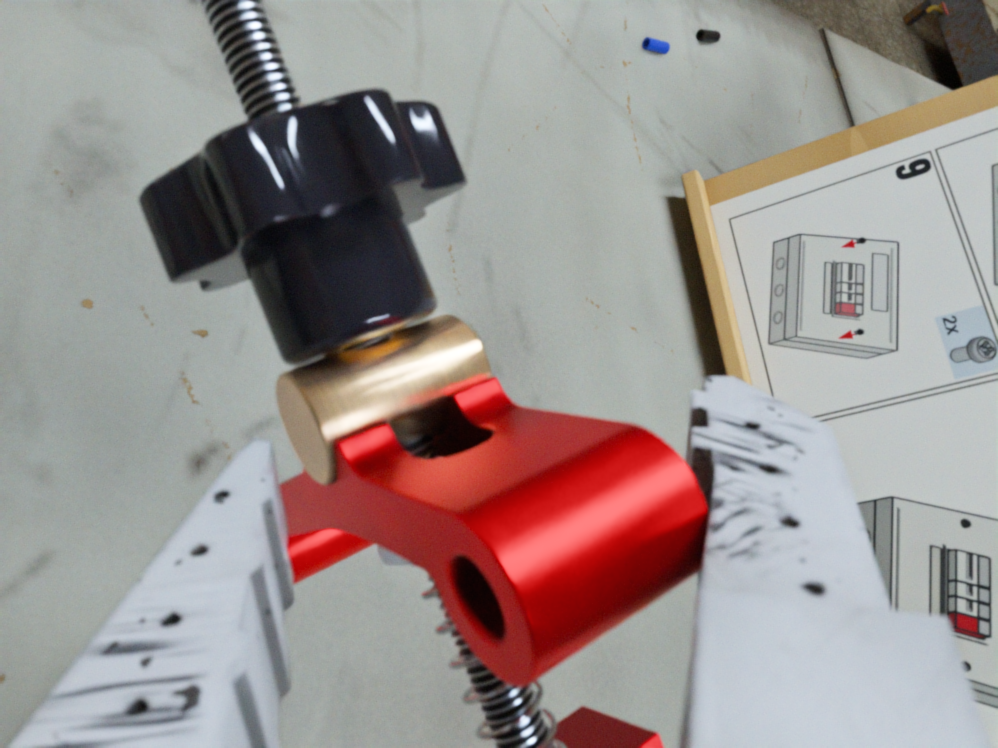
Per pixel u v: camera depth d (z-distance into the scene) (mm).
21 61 253
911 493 321
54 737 65
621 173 388
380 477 97
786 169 380
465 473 90
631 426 91
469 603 87
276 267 104
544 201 353
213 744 63
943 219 342
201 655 72
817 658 56
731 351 357
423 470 95
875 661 55
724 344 359
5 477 211
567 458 87
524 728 114
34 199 240
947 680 54
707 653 56
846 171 366
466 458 95
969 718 51
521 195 347
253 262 107
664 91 431
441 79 347
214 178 95
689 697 57
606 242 365
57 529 213
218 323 256
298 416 108
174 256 102
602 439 89
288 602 101
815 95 519
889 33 2744
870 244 353
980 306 327
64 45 262
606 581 79
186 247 101
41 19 261
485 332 311
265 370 259
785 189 377
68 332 232
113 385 233
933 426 324
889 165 358
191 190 101
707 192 395
